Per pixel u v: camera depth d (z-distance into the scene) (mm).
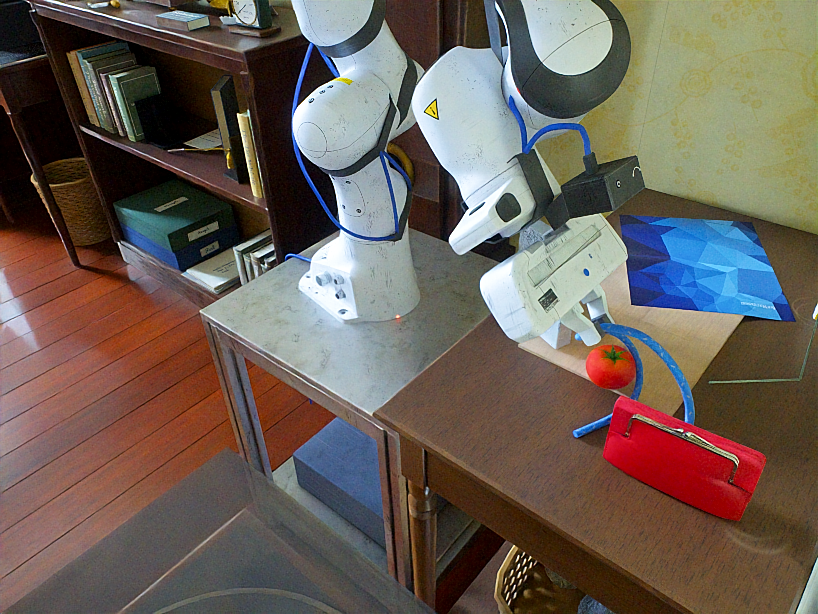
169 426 1765
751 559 620
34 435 1758
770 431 744
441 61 624
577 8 532
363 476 1295
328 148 845
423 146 1286
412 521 914
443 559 1268
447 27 1137
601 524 654
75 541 1492
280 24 1521
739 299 936
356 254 1026
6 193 2945
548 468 712
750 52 1055
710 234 1089
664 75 1158
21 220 2737
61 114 2825
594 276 664
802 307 924
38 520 1541
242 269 1934
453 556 1272
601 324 660
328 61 950
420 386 822
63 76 2043
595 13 532
